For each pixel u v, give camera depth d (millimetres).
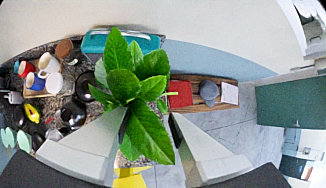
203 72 971
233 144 1645
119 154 406
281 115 1278
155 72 83
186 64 765
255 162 1902
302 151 1578
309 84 632
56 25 207
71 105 304
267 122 1610
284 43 280
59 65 336
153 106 455
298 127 869
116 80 71
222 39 409
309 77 624
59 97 348
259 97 1802
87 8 200
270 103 1537
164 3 236
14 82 236
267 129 2072
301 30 164
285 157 2441
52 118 326
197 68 856
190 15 285
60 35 266
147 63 80
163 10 266
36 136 242
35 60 288
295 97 961
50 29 208
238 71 884
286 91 1151
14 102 204
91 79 322
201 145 53
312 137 1214
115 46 86
